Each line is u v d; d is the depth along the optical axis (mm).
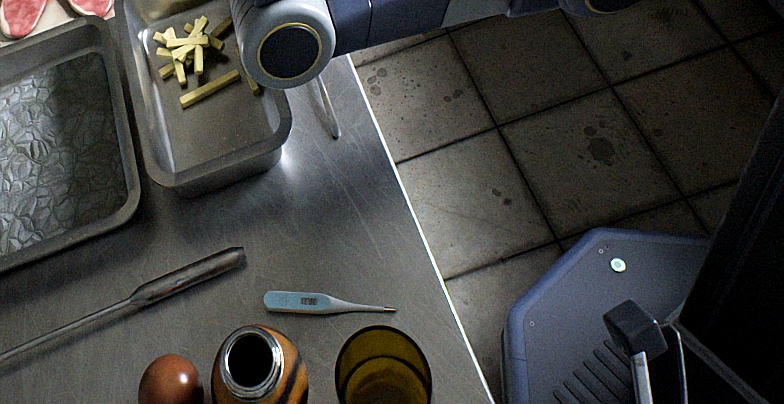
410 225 849
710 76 1846
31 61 1058
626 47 1925
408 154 1898
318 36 781
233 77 981
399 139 1923
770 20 1888
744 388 1295
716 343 1295
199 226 900
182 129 968
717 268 1193
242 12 796
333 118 929
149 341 844
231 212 901
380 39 805
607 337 1374
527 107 1897
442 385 763
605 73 1901
